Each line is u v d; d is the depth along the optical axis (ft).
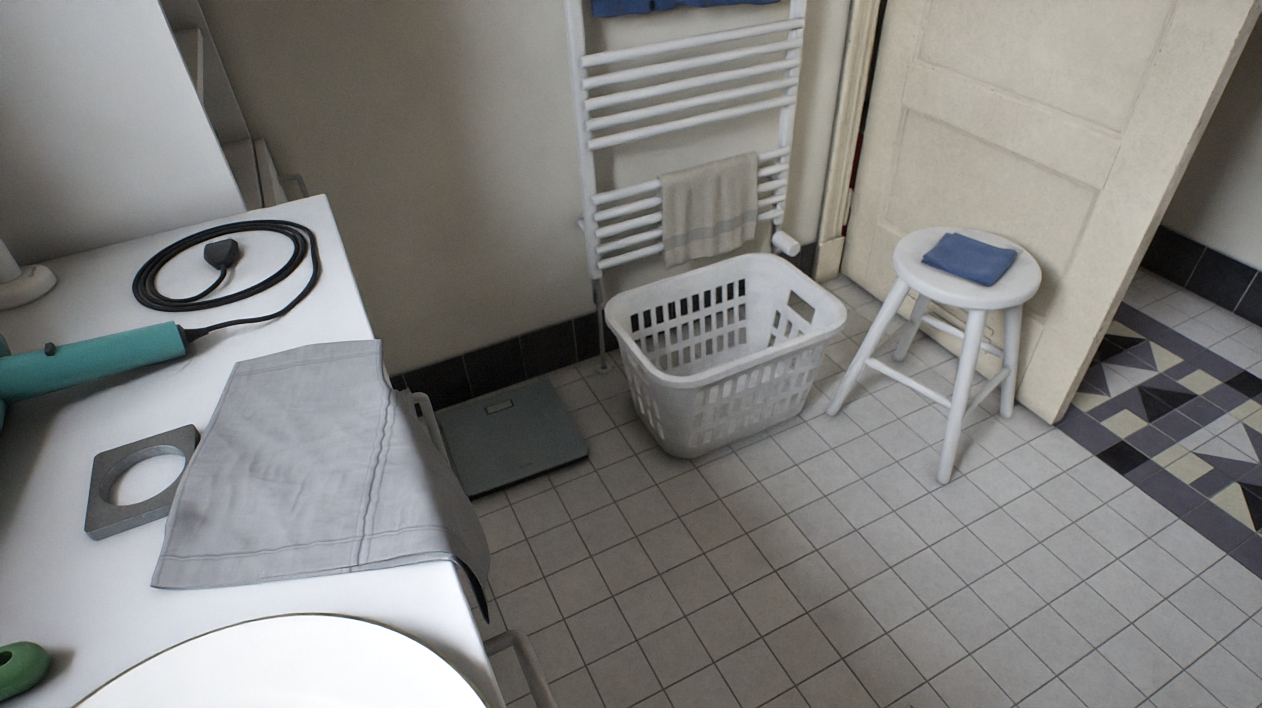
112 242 2.506
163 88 2.314
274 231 2.514
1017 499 4.940
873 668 4.039
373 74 4.174
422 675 1.171
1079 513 4.824
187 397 1.829
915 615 4.288
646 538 4.801
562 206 5.312
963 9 5.000
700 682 4.014
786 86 5.255
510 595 4.493
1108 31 4.155
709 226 5.634
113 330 2.078
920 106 5.592
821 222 6.680
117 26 2.161
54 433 1.738
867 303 6.848
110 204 2.434
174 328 1.899
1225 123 6.105
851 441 5.432
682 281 5.537
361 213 4.628
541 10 4.411
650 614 4.358
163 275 2.314
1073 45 4.374
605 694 3.979
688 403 4.816
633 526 4.882
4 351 1.774
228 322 1.985
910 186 6.029
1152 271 7.103
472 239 5.121
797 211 6.503
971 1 4.921
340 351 1.940
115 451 1.635
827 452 5.353
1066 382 5.180
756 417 5.653
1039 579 4.441
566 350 6.135
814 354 5.533
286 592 1.366
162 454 1.667
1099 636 4.126
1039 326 5.243
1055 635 4.144
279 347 1.983
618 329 5.022
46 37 2.093
